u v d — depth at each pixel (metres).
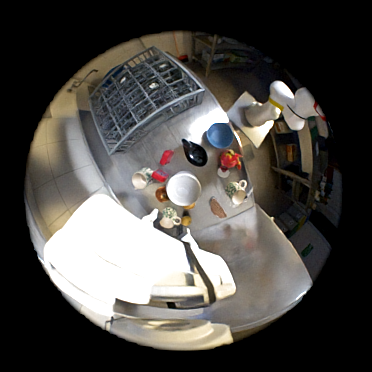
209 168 0.466
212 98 0.309
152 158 0.462
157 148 0.439
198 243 0.552
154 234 0.082
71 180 0.213
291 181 0.962
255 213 0.487
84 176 0.287
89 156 0.332
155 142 0.427
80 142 0.270
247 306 0.109
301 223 0.955
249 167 1.242
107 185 0.399
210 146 0.420
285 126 0.531
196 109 0.346
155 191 0.540
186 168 0.474
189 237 0.134
